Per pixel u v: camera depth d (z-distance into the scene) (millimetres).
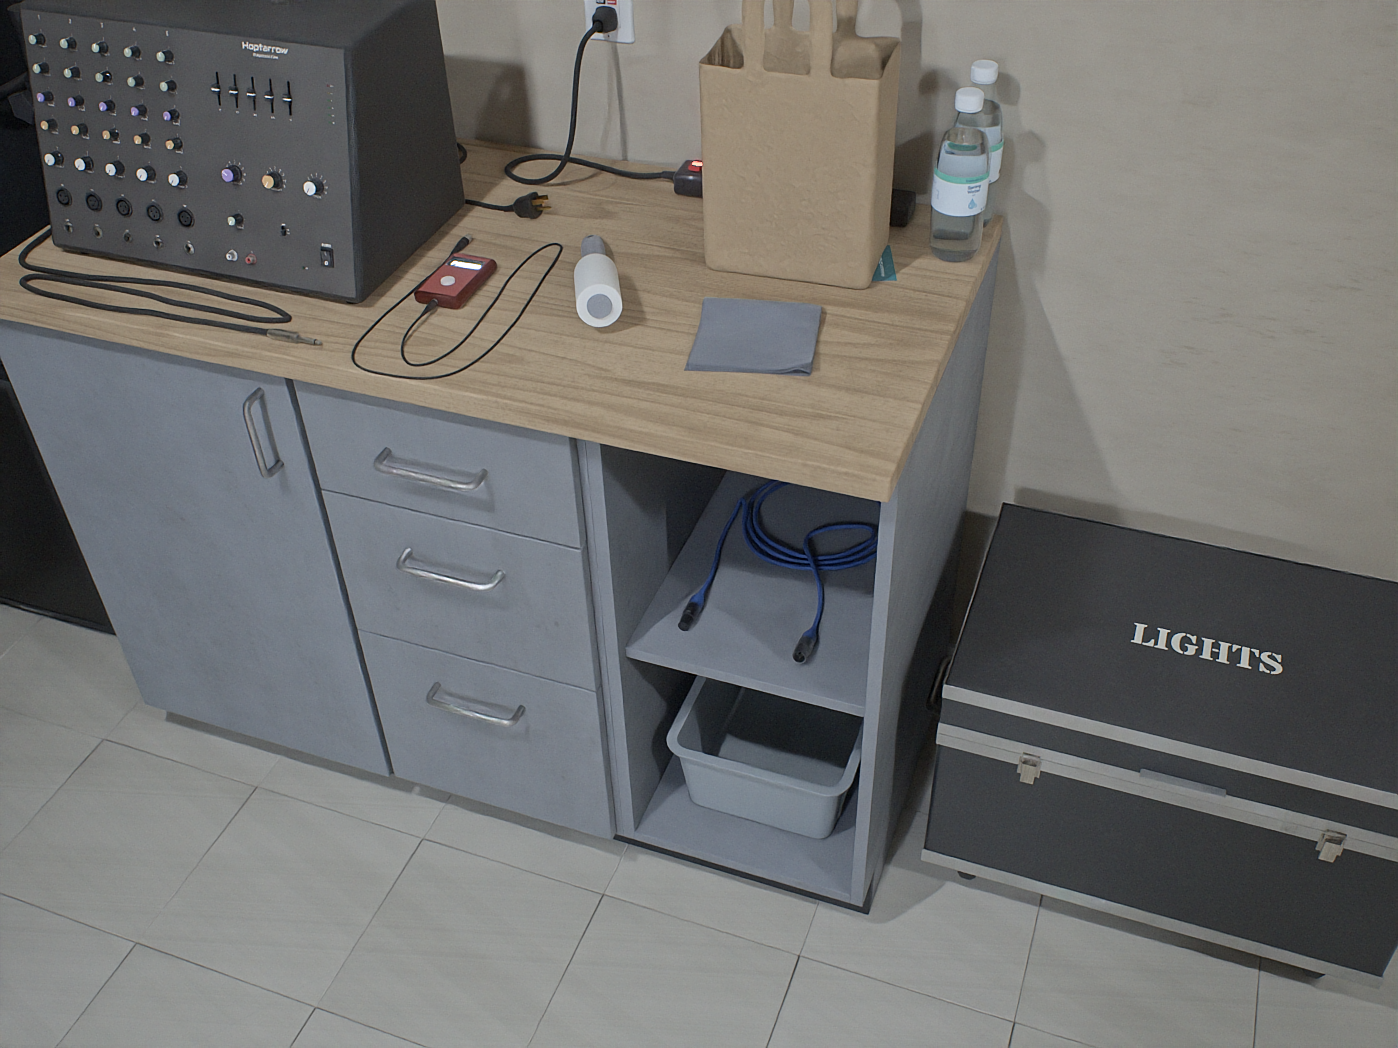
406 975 1958
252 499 1808
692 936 1992
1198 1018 1872
